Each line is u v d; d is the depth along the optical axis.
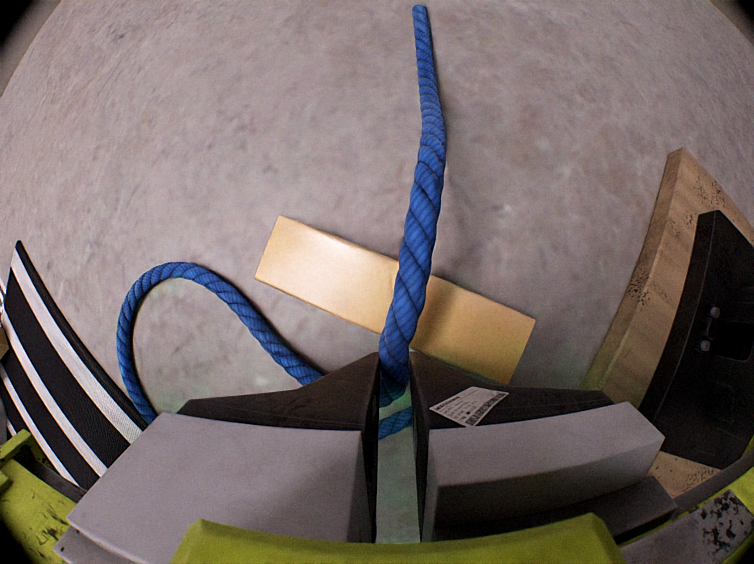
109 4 0.179
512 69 0.152
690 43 0.141
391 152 0.155
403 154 0.155
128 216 0.166
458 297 0.121
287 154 0.159
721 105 0.139
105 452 0.164
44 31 0.195
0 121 0.195
